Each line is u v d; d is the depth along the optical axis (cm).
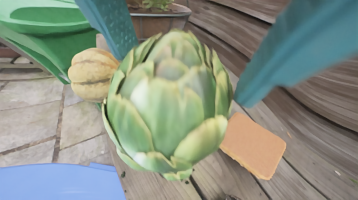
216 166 16.1
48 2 42.5
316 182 16.3
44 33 40.2
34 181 13.3
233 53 37.2
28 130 76.8
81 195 13.0
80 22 48.5
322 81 19.4
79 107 98.0
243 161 13.4
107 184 14.5
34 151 69.2
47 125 81.0
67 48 48.7
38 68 120.2
